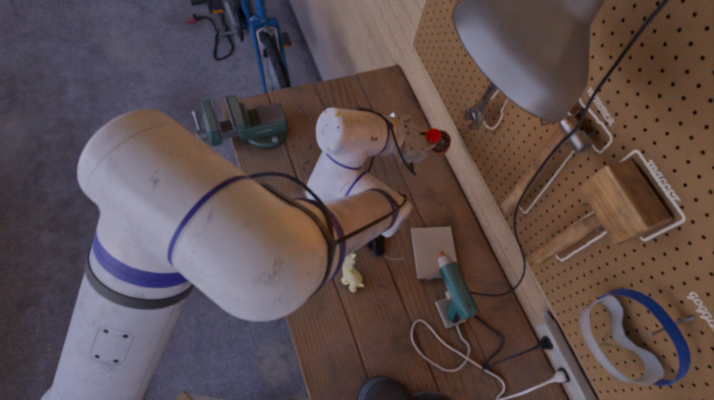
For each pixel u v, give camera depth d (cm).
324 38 232.2
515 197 98.5
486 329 119.3
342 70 219.9
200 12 271.0
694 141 63.5
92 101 236.4
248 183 50.1
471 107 104.4
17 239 202.4
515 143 101.4
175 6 270.5
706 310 69.1
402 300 120.1
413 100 148.6
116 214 49.1
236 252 44.9
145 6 267.5
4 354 183.1
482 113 102.5
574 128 72.4
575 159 85.5
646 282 78.1
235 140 134.0
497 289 124.4
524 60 51.5
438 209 132.7
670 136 66.6
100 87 240.6
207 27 266.9
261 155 132.9
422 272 122.9
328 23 220.7
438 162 139.6
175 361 189.3
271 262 45.0
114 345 58.2
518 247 116.9
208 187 47.1
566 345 107.5
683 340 70.7
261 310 46.5
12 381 179.5
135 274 52.1
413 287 121.7
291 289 46.5
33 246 202.0
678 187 67.7
